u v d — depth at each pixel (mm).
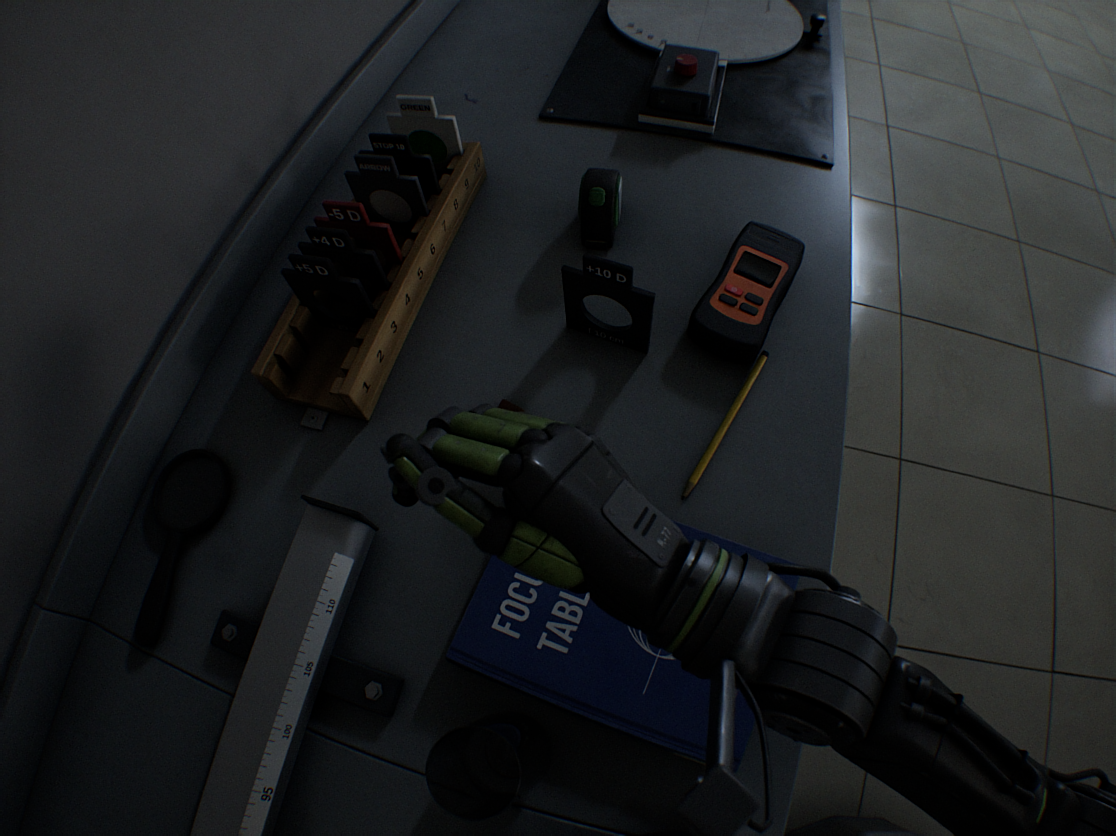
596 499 274
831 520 471
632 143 676
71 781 396
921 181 1793
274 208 612
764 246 559
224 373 567
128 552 488
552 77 746
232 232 572
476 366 551
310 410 538
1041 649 1149
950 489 1335
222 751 373
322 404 530
